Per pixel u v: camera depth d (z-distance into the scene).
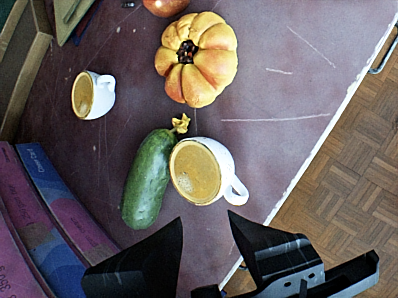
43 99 0.262
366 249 0.775
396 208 0.820
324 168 0.890
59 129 0.244
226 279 0.182
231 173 0.195
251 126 0.233
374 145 0.903
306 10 0.264
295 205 0.851
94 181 0.218
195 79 0.216
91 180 0.218
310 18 0.261
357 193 0.852
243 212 0.206
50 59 0.285
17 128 0.249
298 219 0.832
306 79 0.243
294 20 0.262
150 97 0.249
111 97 0.241
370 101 0.954
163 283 0.066
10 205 0.114
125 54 0.270
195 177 0.180
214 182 0.178
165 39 0.230
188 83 0.210
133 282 0.050
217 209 0.208
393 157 0.883
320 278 0.082
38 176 0.179
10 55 0.299
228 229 0.201
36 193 0.158
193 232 0.199
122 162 0.226
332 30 0.255
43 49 0.283
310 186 0.872
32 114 0.255
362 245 0.782
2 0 0.378
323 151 0.911
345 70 0.242
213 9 0.275
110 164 0.226
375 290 0.709
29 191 0.149
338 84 0.239
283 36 0.258
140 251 0.066
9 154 0.164
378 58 1.001
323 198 0.854
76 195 0.210
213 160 0.183
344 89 0.237
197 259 0.189
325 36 0.254
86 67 0.271
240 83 0.247
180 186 0.177
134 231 0.198
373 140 0.909
